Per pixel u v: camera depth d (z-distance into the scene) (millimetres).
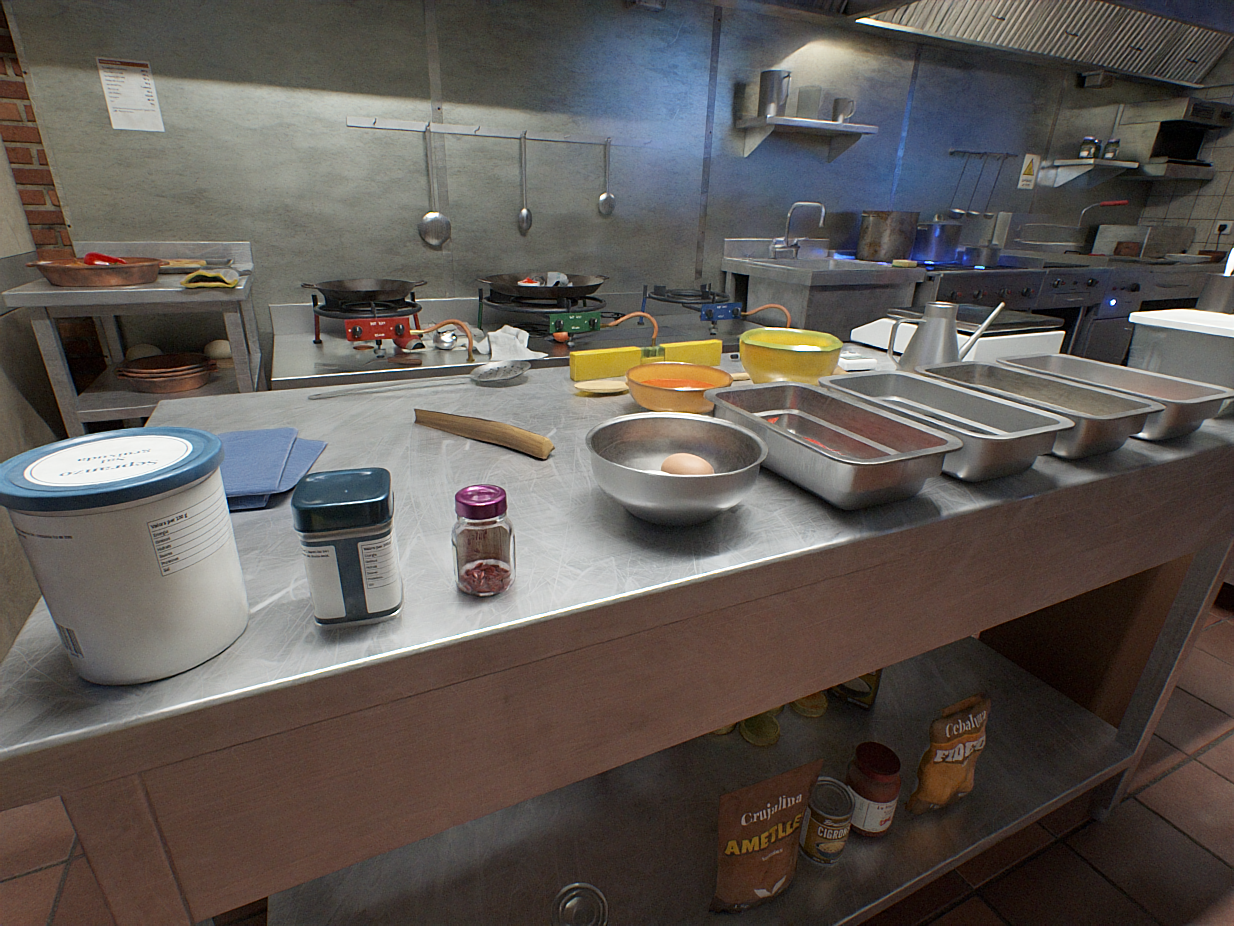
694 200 3201
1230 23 3040
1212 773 1438
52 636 417
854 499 607
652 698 577
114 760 356
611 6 2713
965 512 634
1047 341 1232
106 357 2393
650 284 3263
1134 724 1220
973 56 3622
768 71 2951
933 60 3516
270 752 430
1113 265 3735
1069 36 3672
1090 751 1229
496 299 2717
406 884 954
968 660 1470
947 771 1053
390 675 414
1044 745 1239
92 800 384
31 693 370
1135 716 1217
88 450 382
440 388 989
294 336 2586
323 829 472
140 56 2141
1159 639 1161
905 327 1275
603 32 2737
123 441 398
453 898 937
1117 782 1264
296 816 457
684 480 523
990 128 3872
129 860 409
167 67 2180
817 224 3577
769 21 3035
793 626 628
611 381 1013
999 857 1235
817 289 2895
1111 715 1471
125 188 2245
